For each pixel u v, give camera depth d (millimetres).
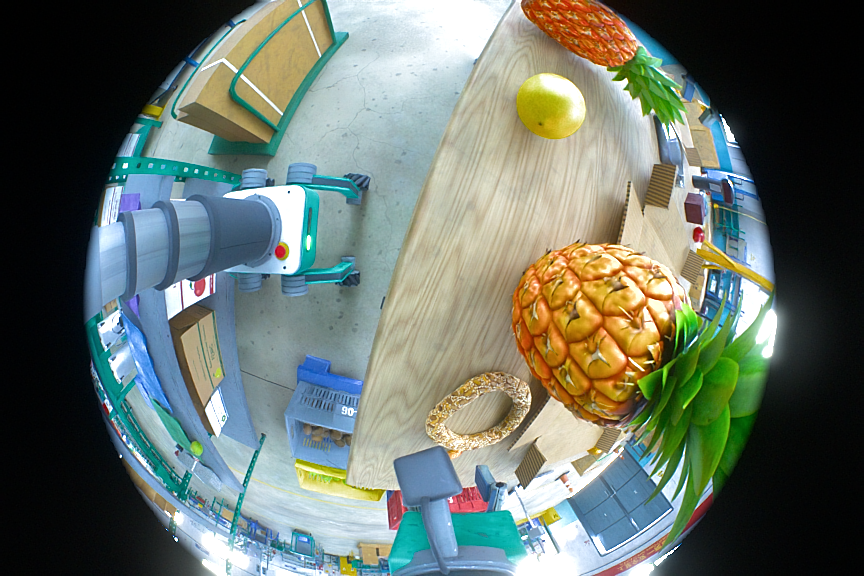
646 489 2167
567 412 252
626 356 60
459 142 122
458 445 203
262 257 432
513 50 87
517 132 123
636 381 54
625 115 116
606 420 71
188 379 558
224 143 479
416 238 141
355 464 216
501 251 155
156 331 250
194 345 501
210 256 221
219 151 486
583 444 313
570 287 90
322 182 499
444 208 137
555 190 144
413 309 158
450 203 137
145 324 226
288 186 400
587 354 73
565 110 76
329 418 740
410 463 72
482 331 175
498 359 189
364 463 217
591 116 119
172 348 312
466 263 153
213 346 654
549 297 101
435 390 189
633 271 67
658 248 189
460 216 141
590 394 73
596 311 74
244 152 543
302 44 262
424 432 208
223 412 792
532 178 138
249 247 337
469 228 145
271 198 398
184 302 426
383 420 192
